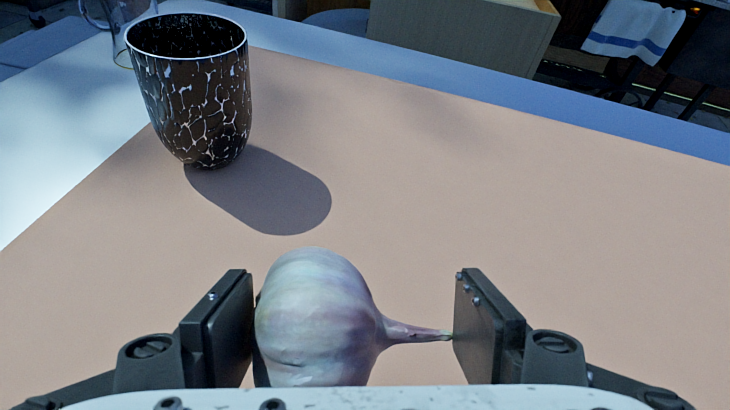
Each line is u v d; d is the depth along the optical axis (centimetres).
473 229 29.1
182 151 26.0
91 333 19.6
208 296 10.0
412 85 43.9
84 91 34.2
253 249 24.8
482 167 34.8
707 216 34.7
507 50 87.4
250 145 32.1
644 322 25.3
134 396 5.6
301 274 11.3
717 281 29.0
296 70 42.4
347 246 26.2
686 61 194.1
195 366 8.5
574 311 25.1
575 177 35.9
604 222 31.9
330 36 50.3
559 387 5.9
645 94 286.6
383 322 12.7
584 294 26.2
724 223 34.4
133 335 19.9
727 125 266.5
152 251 23.6
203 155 26.4
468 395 5.7
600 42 166.3
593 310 25.4
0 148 27.8
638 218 33.0
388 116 38.5
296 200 28.5
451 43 88.0
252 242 25.2
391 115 38.7
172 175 28.4
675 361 23.5
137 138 30.7
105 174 27.5
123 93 34.8
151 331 20.2
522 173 35.0
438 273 25.7
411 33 87.6
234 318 10.7
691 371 23.1
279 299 10.7
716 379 23.0
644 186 36.6
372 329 11.5
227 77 23.2
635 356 23.3
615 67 253.7
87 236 23.6
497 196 32.2
